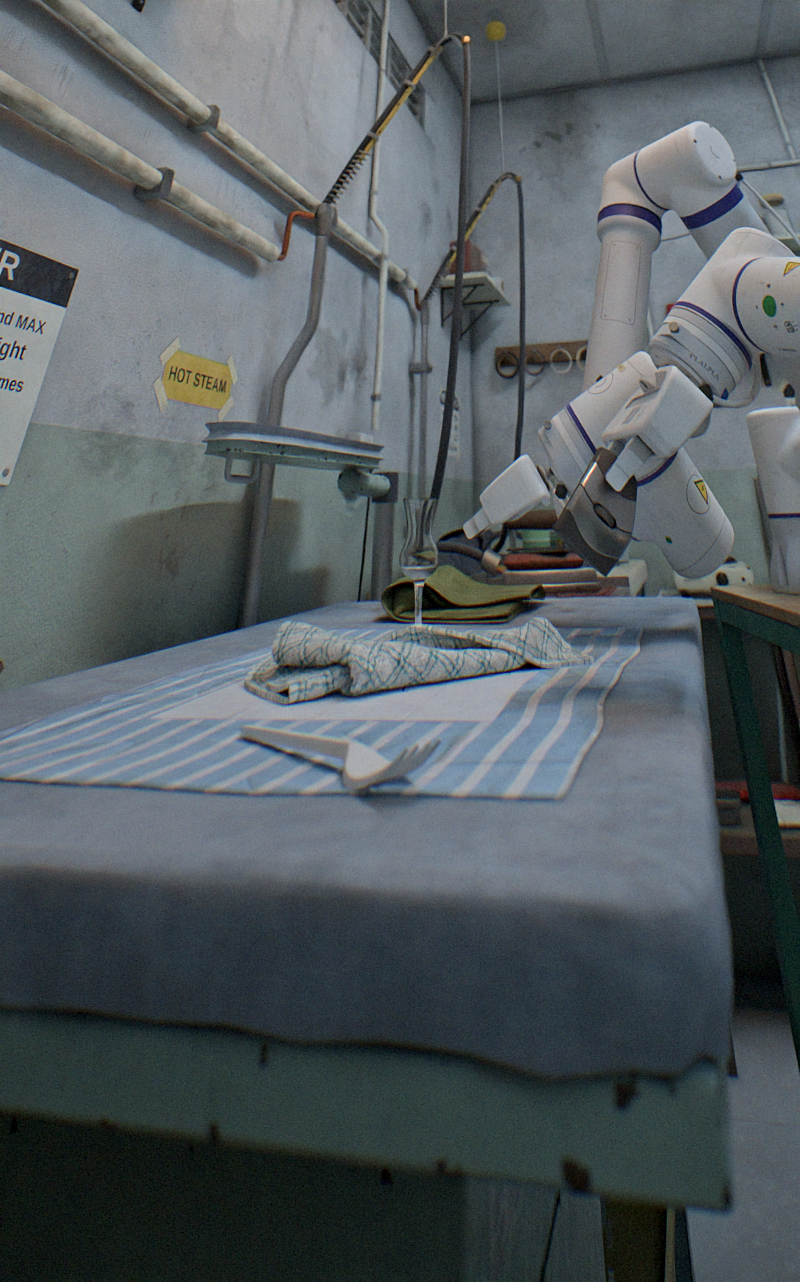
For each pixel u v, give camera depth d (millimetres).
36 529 818
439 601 1086
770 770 1949
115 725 544
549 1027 263
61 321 898
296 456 1082
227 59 1408
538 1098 260
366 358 1814
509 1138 256
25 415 825
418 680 630
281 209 1515
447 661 645
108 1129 493
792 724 1969
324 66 1879
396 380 1989
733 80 3254
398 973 280
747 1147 1290
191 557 1060
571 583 1349
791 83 3172
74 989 301
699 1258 1102
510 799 375
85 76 1020
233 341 1260
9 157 870
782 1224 1149
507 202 3171
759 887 1832
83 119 1001
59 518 850
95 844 340
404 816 359
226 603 1119
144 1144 485
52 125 898
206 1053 286
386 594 1087
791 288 659
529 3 2873
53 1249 468
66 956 306
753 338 711
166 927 304
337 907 295
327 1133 267
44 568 819
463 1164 255
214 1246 453
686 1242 999
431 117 2859
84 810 382
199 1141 480
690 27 3053
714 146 1297
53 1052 297
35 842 345
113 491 937
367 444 1312
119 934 306
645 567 2202
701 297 766
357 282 1843
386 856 316
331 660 623
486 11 2909
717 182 1251
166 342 1089
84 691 670
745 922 1804
